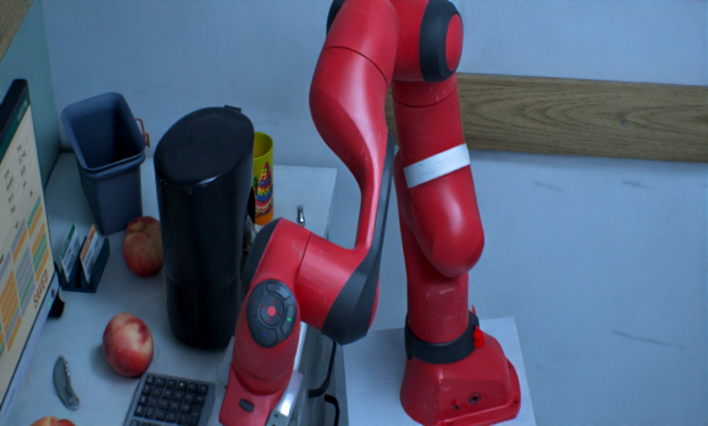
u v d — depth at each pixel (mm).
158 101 2968
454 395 2599
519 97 2816
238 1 2838
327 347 3065
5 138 2276
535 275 3020
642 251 2954
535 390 3155
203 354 2577
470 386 2598
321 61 2101
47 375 2554
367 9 2118
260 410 2017
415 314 2552
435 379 2577
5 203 2286
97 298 2699
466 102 2839
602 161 2875
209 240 2464
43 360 2583
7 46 2155
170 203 2441
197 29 2879
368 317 1982
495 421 2618
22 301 2377
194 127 2521
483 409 2629
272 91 2917
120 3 2879
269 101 2929
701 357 3050
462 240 2381
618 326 3047
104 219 2803
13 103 2318
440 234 2382
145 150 3027
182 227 2453
